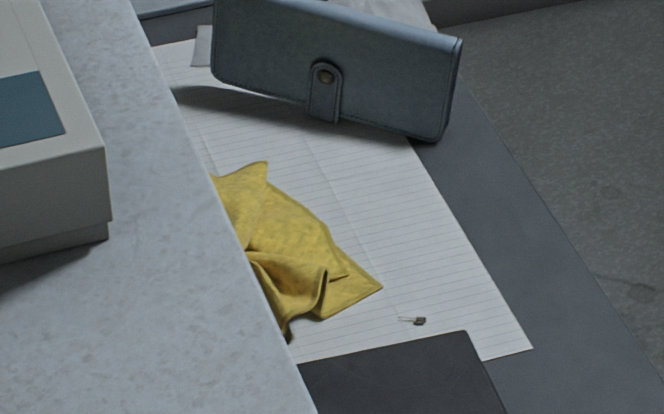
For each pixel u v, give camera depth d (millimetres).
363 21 1308
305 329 1199
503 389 1160
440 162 1340
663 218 2579
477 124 1376
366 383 1073
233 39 1354
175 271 567
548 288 1235
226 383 530
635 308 2433
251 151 1345
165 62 1431
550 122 2749
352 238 1271
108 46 661
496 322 1207
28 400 523
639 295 2453
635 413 1146
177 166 607
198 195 596
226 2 1333
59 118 561
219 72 1379
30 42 593
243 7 1331
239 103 1390
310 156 1341
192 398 525
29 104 567
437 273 1244
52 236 568
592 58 2881
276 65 1357
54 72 581
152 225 584
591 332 1202
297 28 1328
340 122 1374
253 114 1380
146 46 661
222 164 1332
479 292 1230
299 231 1244
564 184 2635
